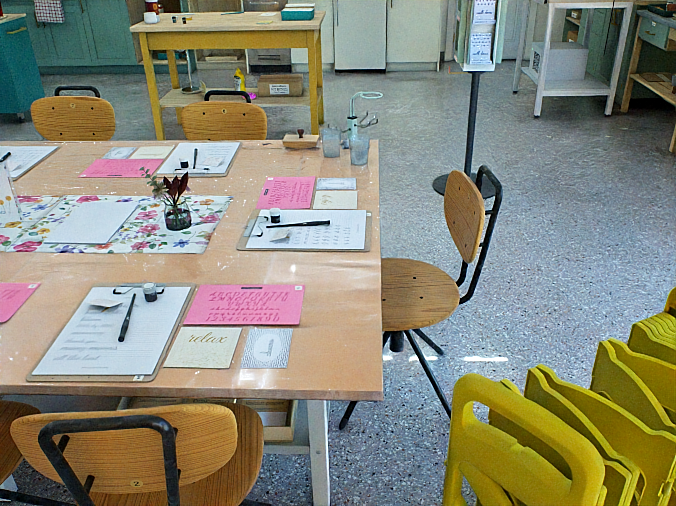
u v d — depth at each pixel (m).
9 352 1.210
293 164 2.086
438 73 6.453
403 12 6.251
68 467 1.002
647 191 3.677
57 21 6.399
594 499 0.955
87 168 2.090
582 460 0.929
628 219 3.354
